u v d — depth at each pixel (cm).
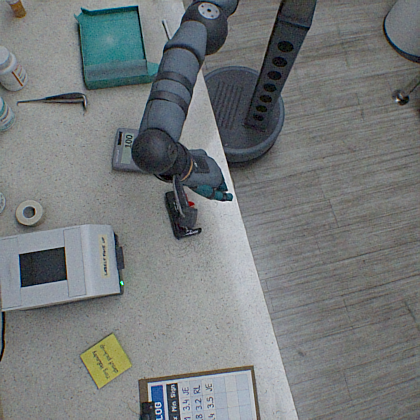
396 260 179.5
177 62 56.0
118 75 88.8
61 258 67.4
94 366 75.2
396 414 161.9
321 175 188.2
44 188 84.6
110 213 84.1
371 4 217.2
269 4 212.4
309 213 182.8
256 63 202.2
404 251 180.8
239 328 79.5
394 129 197.1
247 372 77.1
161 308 79.6
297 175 187.4
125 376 75.9
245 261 83.2
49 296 65.6
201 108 92.0
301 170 188.3
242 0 212.0
